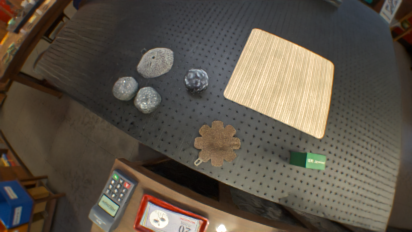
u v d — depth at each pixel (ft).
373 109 1.396
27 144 4.091
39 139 4.155
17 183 2.584
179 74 1.507
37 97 4.634
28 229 2.293
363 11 1.877
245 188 1.228
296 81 1.469
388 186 1.153
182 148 1.321
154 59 1.439
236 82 1.466
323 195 1.184
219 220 1.097
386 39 1.719
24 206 2.258
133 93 1.370
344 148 1.292
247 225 1.082
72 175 3.857
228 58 1.565
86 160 4.000
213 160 1.266
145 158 4.046
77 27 1.791
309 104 1.404
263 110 1.392
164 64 1.542
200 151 1.285
